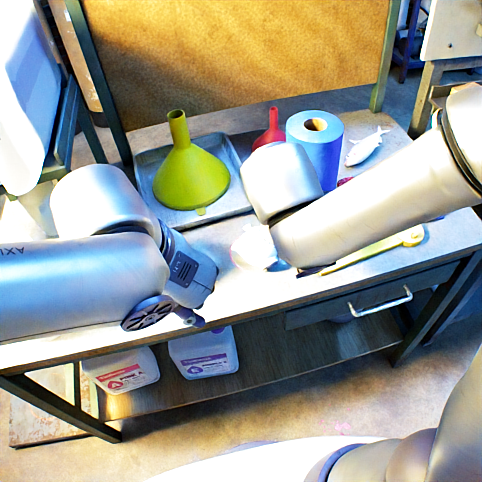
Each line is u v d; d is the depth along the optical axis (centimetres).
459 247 74.6
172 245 38.3
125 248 25.6
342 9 80.8
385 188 26.0
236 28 79.7
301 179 35.8
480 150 19.4
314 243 33.1
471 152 19.9
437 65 95.1
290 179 35.6
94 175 28.9
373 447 44.2
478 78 267.6
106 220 27.0
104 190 28.3
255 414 132.4
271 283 73.8
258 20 79.3
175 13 73.9
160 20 74.3
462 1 79.0
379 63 94.5
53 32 232.6
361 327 127.0
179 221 85.8
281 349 125.1
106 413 115.6
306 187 35.8
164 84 86.3
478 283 103.2
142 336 69.0
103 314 24.1
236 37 81.4
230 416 132.7
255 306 71.0
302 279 73.7
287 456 52.6
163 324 70.2
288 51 86.9
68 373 107.4
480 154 19.5
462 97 20.7
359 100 253.4
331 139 62.4
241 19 78.3
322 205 31.5
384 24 85.7
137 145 241.2
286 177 35.6
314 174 37.2
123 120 90.9
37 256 21.1
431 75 97.5
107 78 81.4
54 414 92.1
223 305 71.7
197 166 85.0
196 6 73.8
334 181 71.8
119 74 81.4
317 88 97.0
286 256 36.3
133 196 29.9
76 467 123.6
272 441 121.6
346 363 141.1
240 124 244.8
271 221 37.7
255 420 131.0
